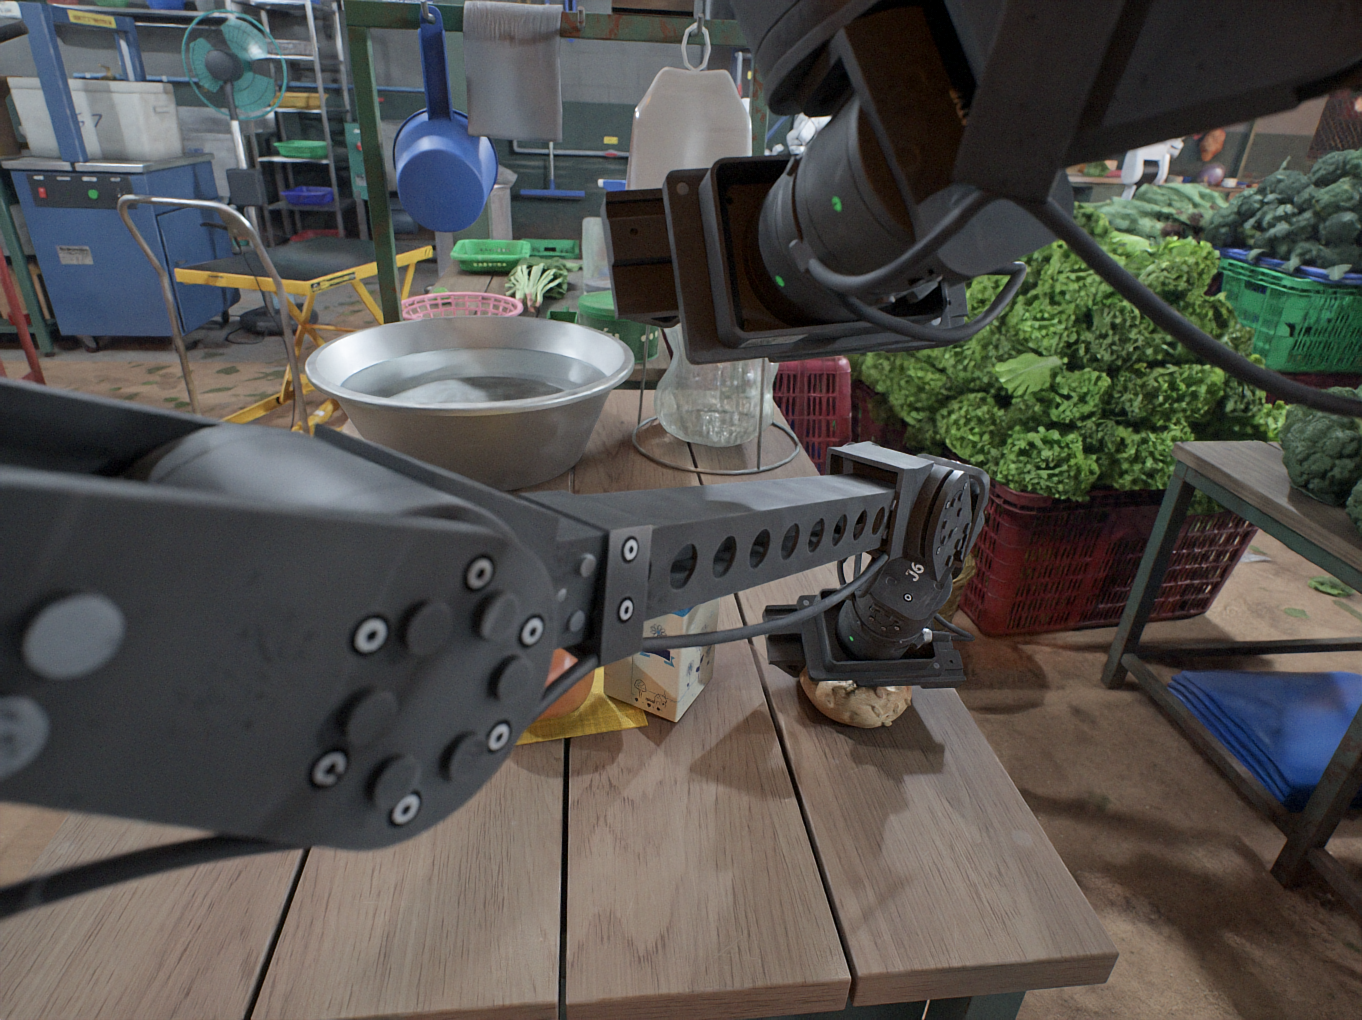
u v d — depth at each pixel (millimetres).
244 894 482
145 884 485
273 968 443
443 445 901
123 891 480
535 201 5817
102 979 433
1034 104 166
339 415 3135
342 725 130
